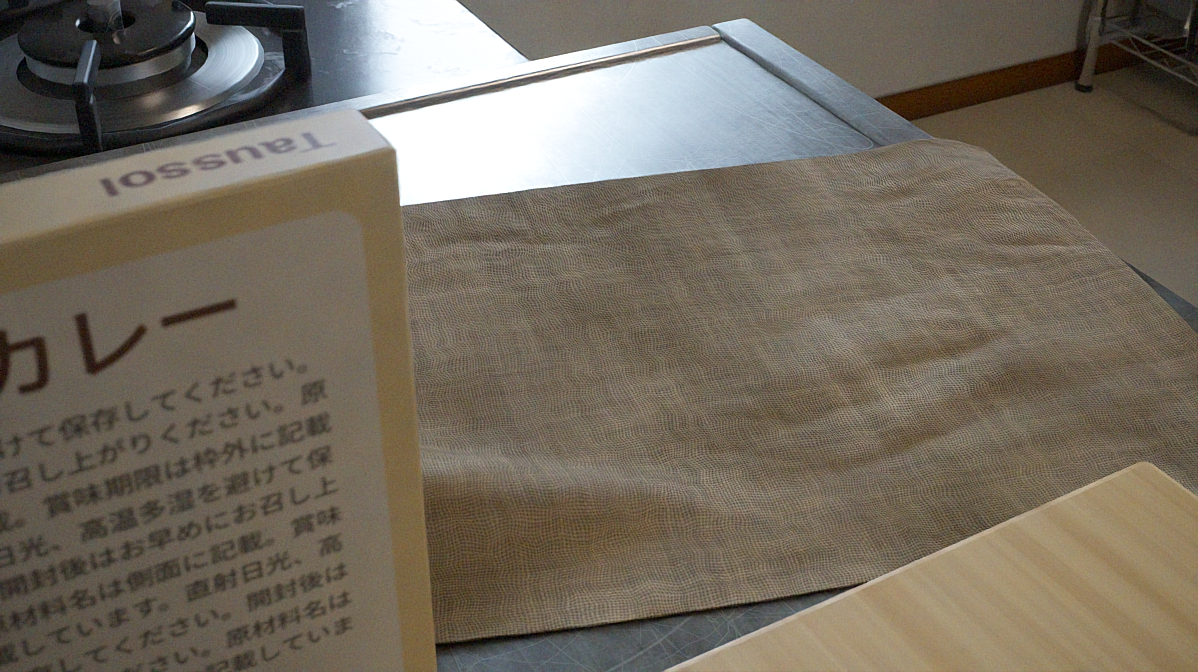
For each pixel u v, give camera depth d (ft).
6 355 0.763
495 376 1.593
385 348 0.881
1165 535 1.279
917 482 1.457
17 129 2.400
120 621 0.884
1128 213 7.800
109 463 0.826
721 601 1.320
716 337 1.657
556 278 1.756
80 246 0.754
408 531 0.964
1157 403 1.566
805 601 1.327
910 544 1.383
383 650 1.007
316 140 0.825
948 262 1.797
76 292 0.766
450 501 1.377
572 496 1.399
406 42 2.694
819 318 1.694
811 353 1.637
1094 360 1.630
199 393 0.833
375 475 0.926
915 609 1.204
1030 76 8.959
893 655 1.162
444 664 1.261
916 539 1.389
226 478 0.871
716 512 1.412
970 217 1.881
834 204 1.912
